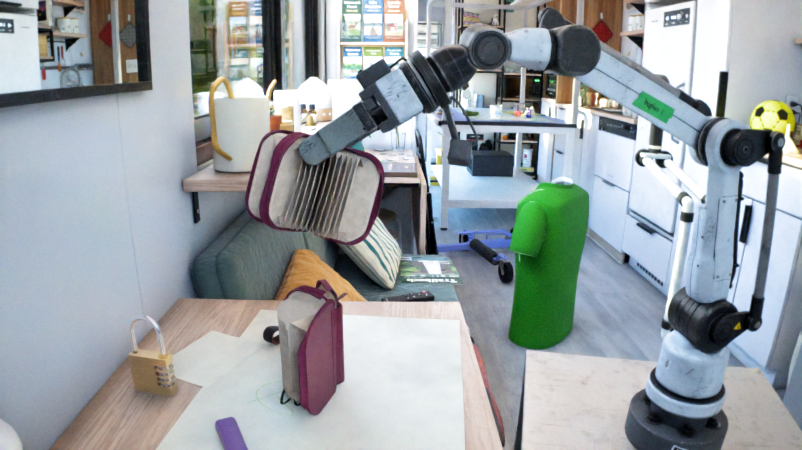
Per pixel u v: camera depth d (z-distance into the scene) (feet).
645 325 8.017
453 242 12.136
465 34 1.822
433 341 2.285
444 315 2.541
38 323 1.493
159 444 1.573
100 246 1.898
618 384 2.966
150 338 2.251
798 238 5.437
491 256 10.129
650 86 1.968
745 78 6.870
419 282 5.871
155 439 1.595
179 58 2.630
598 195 11.925
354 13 8.632
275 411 1.778
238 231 3.258
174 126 2.609
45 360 1.518
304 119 5.223
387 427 1.707
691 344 2.225
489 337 7.744
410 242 9.868
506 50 1.767
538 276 7.093
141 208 2.254
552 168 15.509
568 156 12.589
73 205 1.708
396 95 1.732
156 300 2.409
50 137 1.557
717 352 2.204
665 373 2.322
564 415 2.700
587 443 2.466
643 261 9.631
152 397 1.821
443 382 1.972
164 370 1.802
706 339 2.162
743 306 6.500
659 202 8.967
